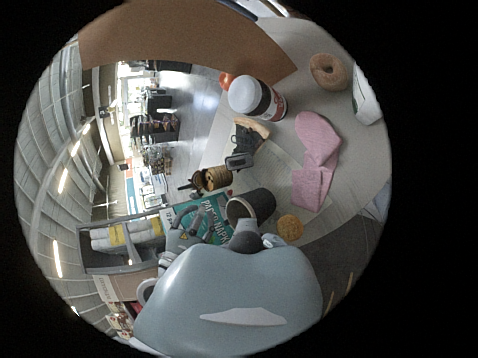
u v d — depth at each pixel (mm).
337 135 94
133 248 723
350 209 81
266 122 236
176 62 1706
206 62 122
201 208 247
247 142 289
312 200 160
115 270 525
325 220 133
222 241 320
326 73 58
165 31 54
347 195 91
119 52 58
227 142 377
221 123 381
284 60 101
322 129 120
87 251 564
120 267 563
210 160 494
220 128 392
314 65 68
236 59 117
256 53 100
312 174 160
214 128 422
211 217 273
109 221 769
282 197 235
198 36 71
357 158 67
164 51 86
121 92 6060
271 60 109
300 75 117
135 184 9290
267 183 271
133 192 8703
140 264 648
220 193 438
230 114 333
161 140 3204
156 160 4107
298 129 170
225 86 242
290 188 213
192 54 102
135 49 66
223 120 369
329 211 127
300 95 140
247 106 144
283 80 156
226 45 89
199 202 392
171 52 91
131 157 11079
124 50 59
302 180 181
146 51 76
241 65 131
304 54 77
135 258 671
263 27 95
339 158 104
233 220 279
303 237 179
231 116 332
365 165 51
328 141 113
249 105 140
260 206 219
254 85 121
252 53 101
